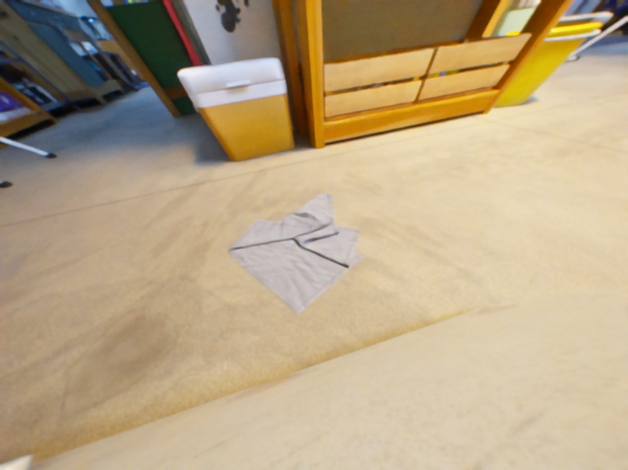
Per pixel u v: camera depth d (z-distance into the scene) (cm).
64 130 141.1
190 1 49.5
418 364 11.8
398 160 59.5
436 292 29.1
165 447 11.6
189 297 32.6
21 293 36.8
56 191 67.8
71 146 108.0
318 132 65.5
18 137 139.4
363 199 47.2
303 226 40.7
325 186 53.0
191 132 104.3
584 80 101.3
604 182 43.0
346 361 18.8
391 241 37.0
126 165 79.0
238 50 60.1
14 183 77.0
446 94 68.5
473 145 61.7
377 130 72.0
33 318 32.7
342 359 20.3
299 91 68.7
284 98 57.0
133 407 22.9
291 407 11.5
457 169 52.6
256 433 9.5
